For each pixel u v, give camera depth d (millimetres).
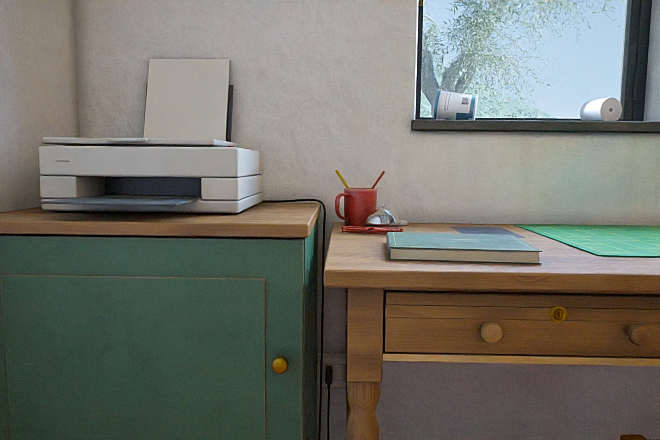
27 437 937
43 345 917
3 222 888
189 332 907
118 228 884
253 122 1335
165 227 882
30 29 1130
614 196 1334
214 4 1307
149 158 990
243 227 878
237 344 908
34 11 1144
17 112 1087
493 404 1404
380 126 1328
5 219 896
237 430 925
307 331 996
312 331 1165
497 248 809
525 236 1102
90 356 917
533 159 1327
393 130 1328
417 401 1408
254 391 916
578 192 1334
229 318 903
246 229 878
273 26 1308
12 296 908
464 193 1342
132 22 1316
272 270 895
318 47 1311
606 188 1332
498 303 778
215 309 902
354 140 1334
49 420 932
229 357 911
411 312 783
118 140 983
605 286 733
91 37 1323
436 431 1417
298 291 898
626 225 1298
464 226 1268
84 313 908
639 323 776
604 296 773
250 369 912
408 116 1324
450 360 792
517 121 1305
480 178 1336
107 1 1312
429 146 1330
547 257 854
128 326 909
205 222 883
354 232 1123
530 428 1409
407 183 1343
